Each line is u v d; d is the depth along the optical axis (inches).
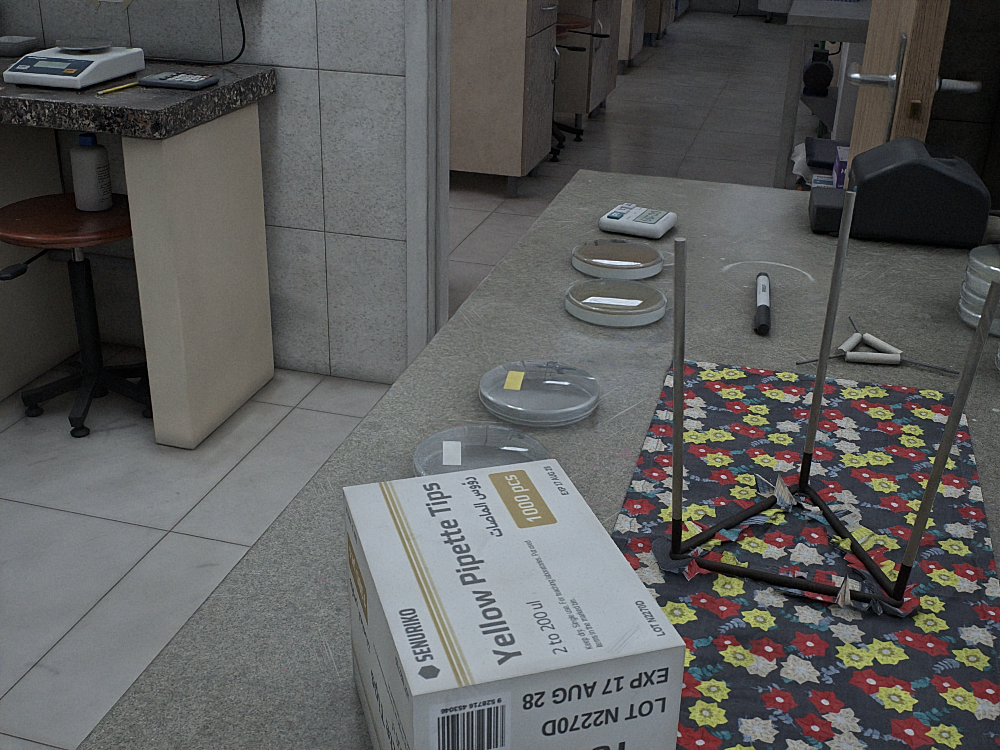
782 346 38.16
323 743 20.74
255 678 22.31
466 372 35.63
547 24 177.85
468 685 15.73
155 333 99.02
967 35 88.99
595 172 58.32
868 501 28.97
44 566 86.16
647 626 16.95
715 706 21.83
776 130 230.91
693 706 21.82
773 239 48.85
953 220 47.67
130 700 21.63
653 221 48.44
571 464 30.45
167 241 94.84
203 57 107.85
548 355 36.99
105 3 108.38
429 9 100.00
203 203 98.75
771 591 25.24
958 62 89.95
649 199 54.01
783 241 48.63
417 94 102.92
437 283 112.63
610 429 32.35
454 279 145.98
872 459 30.99
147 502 94.92
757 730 21.26
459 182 188.52
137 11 107.80
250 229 107.97
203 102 94.09
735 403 33.98
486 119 175.49
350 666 22.71
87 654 76.97
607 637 16.70
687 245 47.78
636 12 278.97
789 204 53.86
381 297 113.04
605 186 55.91
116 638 78.61
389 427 32.12
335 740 20.82
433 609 17.29
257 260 110.30
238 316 108.08
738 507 28.30
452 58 173.07
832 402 34.22
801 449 31.38
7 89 93.66
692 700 21.96
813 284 43.81
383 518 19.66
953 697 22.23
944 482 29.96
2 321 109.65
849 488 29.56
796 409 33.72
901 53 56.60
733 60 309.36
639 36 288.71
